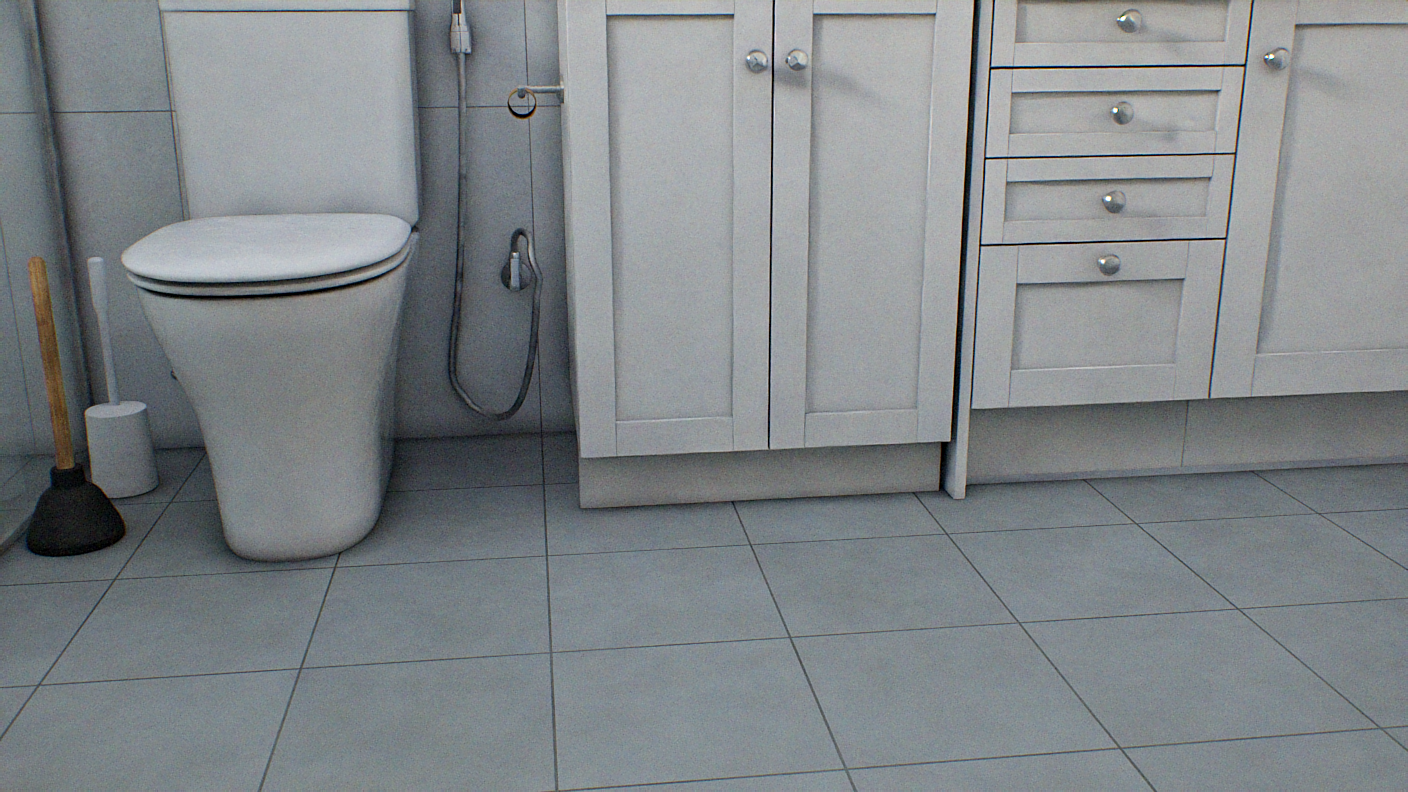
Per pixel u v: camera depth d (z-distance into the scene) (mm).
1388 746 1394
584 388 1964
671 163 1894
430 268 2332
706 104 1877
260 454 1805
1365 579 1802
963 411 2062
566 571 1839
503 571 1840
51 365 1873
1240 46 1954
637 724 1444
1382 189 2056
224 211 2087
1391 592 1761
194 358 1710
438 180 2291
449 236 2321
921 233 1972
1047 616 1696
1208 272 2049
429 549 1916
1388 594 1755
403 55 2062
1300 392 2129
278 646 1625
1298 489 2139
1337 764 1362
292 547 1866
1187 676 1542
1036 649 1609
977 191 1965
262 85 2039
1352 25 1975
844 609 1719
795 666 1570
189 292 1640
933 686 1522
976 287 2007
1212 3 1938
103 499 1945
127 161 2216
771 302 1965
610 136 1872
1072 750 1390
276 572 1840
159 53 2175
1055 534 1961
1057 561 1865
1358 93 2007
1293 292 2086
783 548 1914
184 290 1640
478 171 2296
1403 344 2137
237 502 1848
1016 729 1431
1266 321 2094
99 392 2319
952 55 1895
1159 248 2028
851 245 1963
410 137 2104
